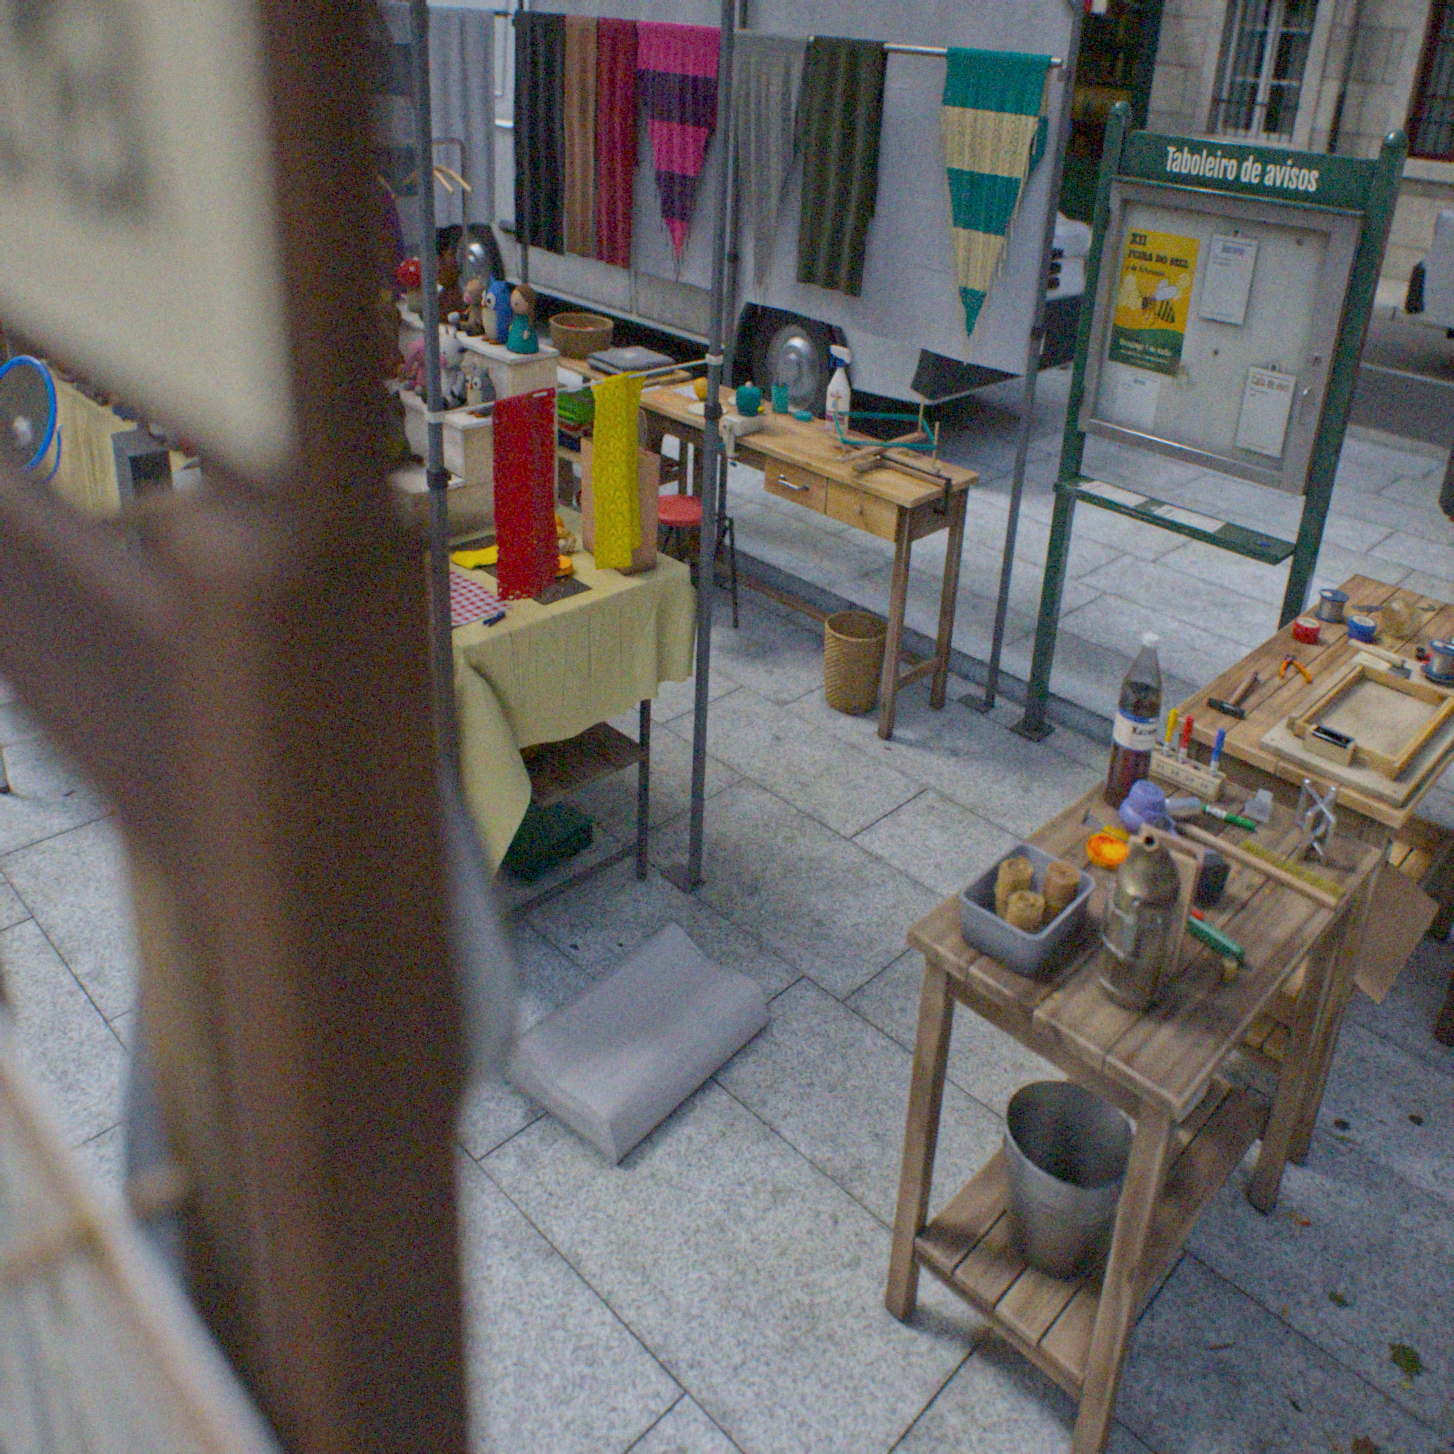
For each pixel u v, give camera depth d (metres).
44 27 0.329
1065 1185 2.280
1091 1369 2.204
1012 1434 2.366
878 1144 2.957
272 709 0.296
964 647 5.093
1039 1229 2.364
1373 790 2.641
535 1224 2.704
